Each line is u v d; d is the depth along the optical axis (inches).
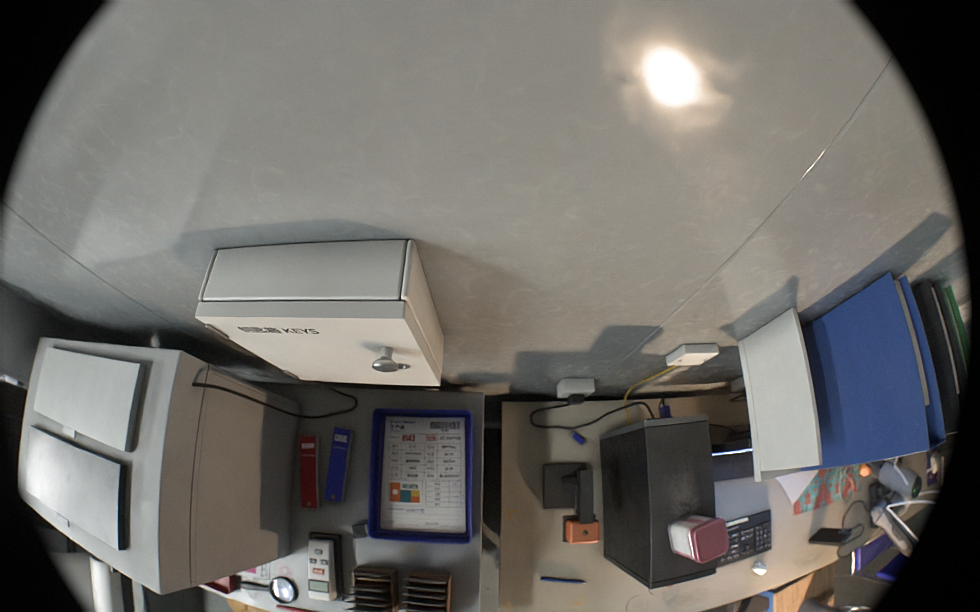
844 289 16.96
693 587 34.58
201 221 13.13
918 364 12.08
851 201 10.10
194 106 7.90
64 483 15.60
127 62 5.74
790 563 33.85
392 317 13.67
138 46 5.46
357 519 34.22
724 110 8.13
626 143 9.90
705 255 15.20
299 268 14.50
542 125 9.56
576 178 11.50
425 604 26.45
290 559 32.19
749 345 24.69
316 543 31.37
